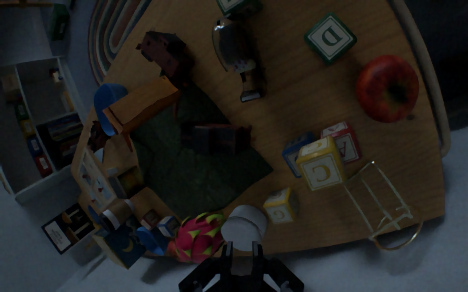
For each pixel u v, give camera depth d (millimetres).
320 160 161
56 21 906
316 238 300
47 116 1189
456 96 444
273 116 242
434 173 184
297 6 173
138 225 534
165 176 377
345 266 272
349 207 253
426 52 174
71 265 1027
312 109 219
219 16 207
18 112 809
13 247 701
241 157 285
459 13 319
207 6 206
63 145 1103
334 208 264
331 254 313
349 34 139
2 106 821
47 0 1008
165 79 232
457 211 203
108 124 343
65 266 984
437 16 222
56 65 1158
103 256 1089
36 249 847
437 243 192
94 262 1058
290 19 182
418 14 240
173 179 370
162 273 545
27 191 787
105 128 336
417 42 175
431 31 243
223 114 267
